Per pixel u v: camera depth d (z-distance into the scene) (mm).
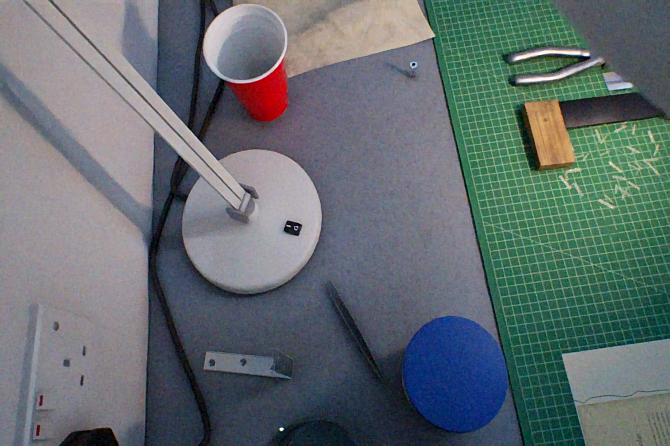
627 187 547
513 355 491
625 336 491
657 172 552
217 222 539
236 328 520
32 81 376
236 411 490
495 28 636
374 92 615
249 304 528
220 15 519
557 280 515
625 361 483
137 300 510
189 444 482
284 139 599
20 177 348
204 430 481
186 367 502
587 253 524
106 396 426
